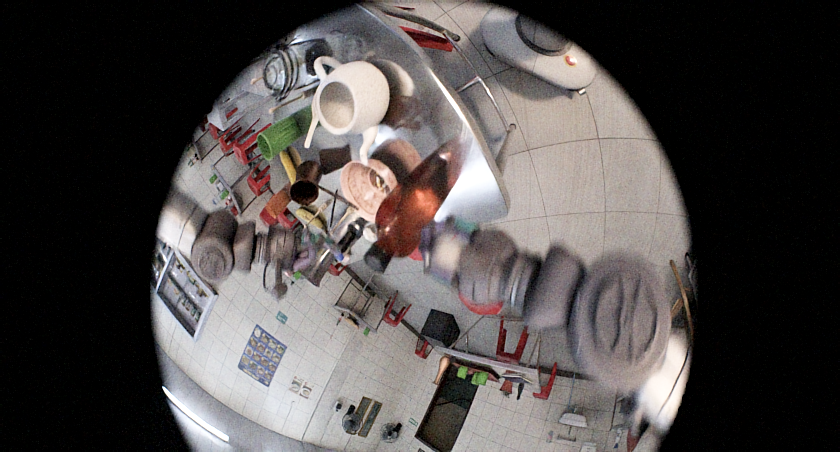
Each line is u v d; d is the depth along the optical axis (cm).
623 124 21.7
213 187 114.5
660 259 43.6
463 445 269.3
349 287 322.1
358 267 298.3
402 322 417.8
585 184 59.0
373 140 23.1
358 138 28.3
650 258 50.6
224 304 156.2
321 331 282.8
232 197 112.8
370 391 354.4
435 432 438.2
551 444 183.6
